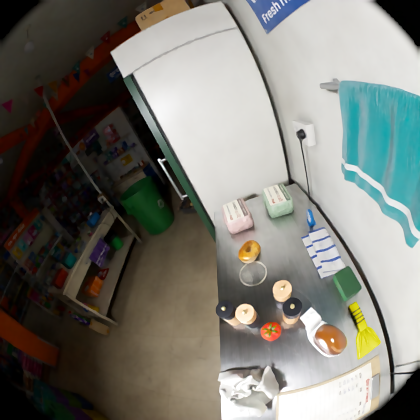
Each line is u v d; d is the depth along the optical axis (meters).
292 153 0.796
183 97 0.656
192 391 0.697
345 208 0.437
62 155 5.628
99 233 1.761
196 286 1.543
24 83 0.687
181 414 0.508
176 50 0.508
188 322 1.251
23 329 0.739
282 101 0.614
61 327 1.542
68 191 3.678
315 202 0.705
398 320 0.124
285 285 0.357
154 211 2.347
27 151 2.157
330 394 0.114
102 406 0.478
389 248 0.222
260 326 0.389
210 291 1.439
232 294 0.516
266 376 0.236
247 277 0.544
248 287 0.512
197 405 0.577
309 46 0.230
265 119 0.712
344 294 0.308
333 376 0.159
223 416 0.176
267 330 0.341
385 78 0.088
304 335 0.305
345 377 0.131
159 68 0.559
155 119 0.723
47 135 2.931
